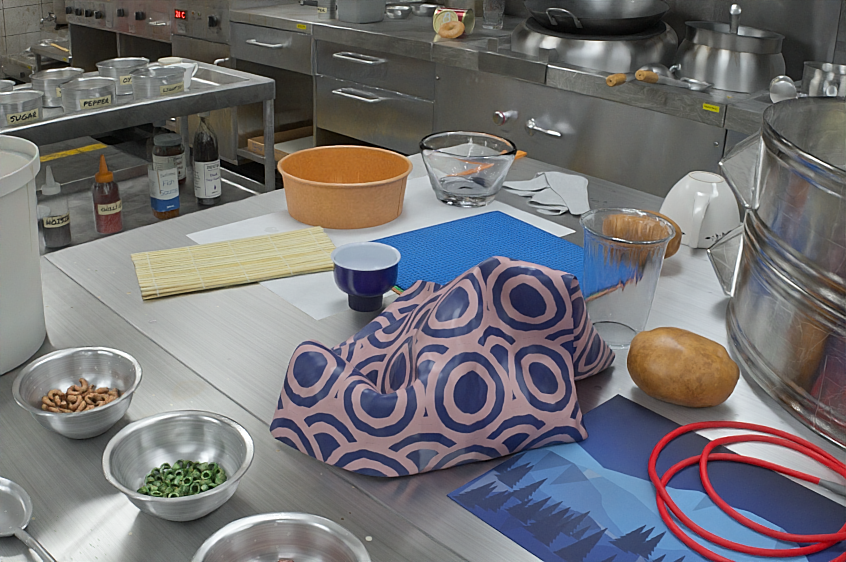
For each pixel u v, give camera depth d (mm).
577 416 672
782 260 709
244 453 581
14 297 714
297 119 3720
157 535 552
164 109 1771
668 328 735
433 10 3198
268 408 707
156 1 3661
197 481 592
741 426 702
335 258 875
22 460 613
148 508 538
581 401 739
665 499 599
